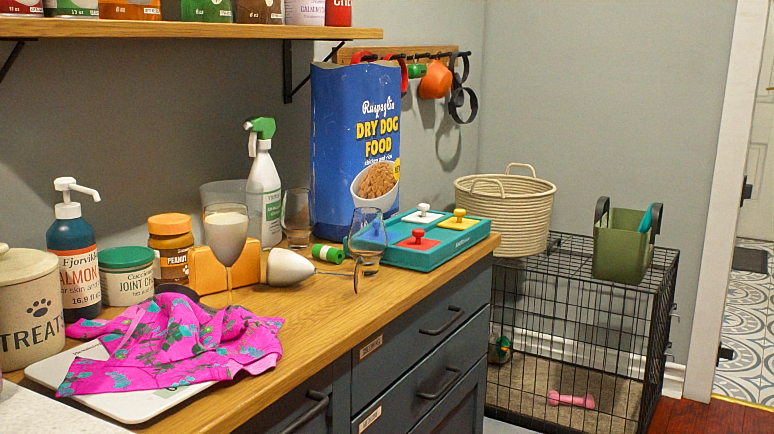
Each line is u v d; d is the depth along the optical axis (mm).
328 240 1484
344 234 1451
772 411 2380
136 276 1105
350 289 1201
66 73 1101
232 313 1012
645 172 2379
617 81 2362
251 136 1362
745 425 2292
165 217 1209
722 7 2161
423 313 1275
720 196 2262
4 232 1048
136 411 772
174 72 1294
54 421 599
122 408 777
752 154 4320
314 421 1011
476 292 1503
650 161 2364
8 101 1025
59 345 945
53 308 926
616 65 2352
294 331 1029
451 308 1372
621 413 2274
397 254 1307
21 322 886
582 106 2437
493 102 2596
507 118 2582
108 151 1191
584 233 2530
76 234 1016
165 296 981
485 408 2307
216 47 1379
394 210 1594
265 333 963
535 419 2225
